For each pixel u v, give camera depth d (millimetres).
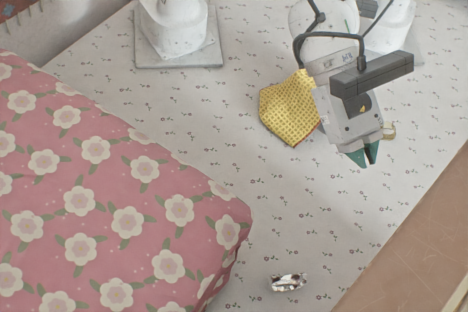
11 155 841
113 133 871
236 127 1160
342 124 811
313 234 1047
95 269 764
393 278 471
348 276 1007
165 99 1184
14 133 862
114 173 836
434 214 510
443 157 1170
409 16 1270
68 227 789
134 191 824
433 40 1360
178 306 758
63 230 787
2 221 774
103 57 1229
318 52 796
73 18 1296
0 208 786
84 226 794
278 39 1307
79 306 736
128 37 1265
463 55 1347
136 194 822
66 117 882
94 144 855
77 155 845
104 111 908
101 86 1184
